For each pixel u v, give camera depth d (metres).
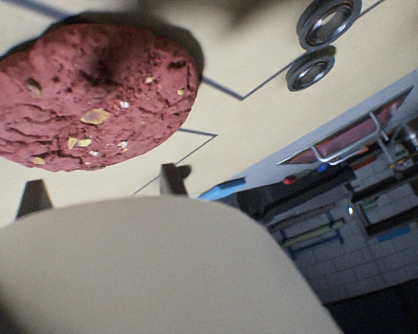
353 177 1.584
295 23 0.102
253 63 0.120
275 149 0.343
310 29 0.100
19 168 0.118
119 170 0.181
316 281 3.078
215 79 0.121
